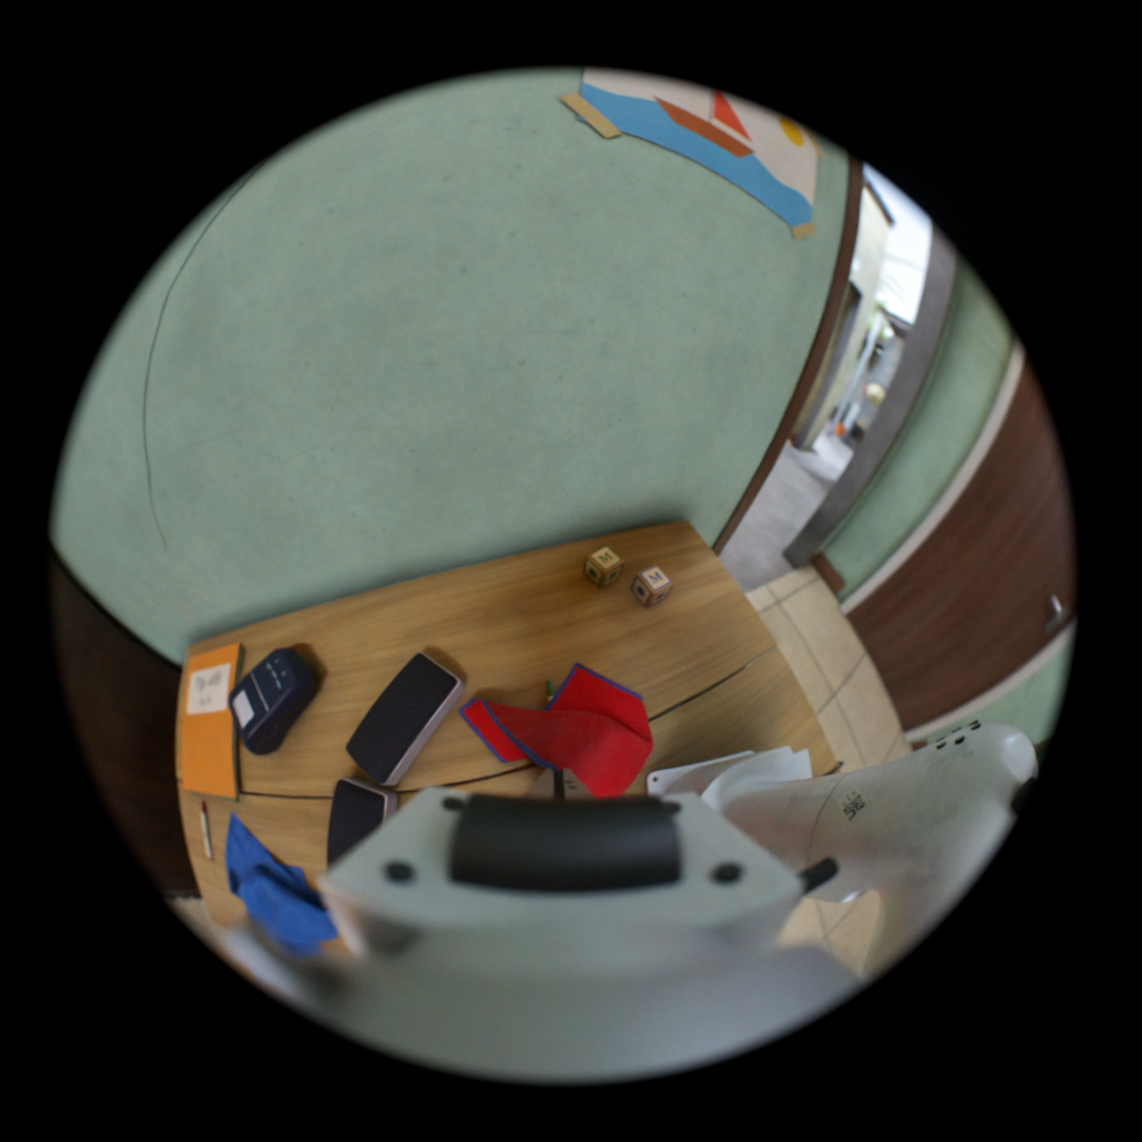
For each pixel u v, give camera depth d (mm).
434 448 236
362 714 236
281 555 236
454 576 351
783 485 1734
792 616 1017
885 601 793
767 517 1434
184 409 67
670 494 406
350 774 194
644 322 192
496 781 218
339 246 63
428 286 122
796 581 1144
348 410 172
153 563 112
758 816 109
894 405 459
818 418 1995
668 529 433
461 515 310
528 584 352
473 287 135
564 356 206
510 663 290
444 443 236
